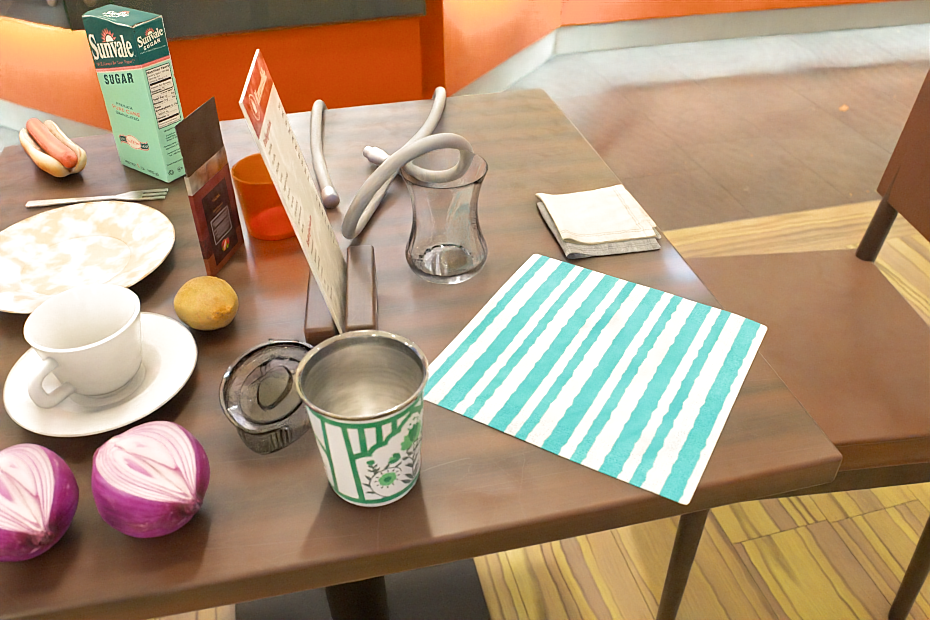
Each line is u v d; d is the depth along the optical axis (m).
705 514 1.021
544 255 0.754
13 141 2.754
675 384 0.606
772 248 2.138
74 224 0.787
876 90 3.041
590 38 3.360
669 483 0.529
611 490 0.527
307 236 0.596
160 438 0.495
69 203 0.843
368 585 1.026
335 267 0.668
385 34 2.236
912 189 1.143
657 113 2.861
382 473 0.489
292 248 0.769
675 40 3.463
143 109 0.832
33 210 0.837
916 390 1.014
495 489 0.529
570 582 1.325
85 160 0.885
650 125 2.778
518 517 0.510
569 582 1.325
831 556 1.355
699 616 1.269
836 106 2.913
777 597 1.294
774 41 3.498
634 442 0.559
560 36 3.321
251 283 0.722
